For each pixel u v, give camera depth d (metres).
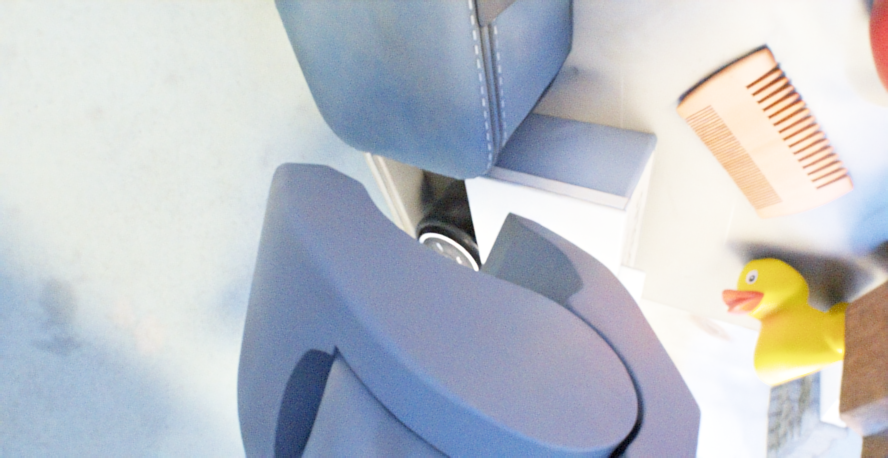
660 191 0.298
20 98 0.184
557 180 0.257
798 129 0.215
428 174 0.435
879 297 0.200
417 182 0.429
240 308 0.319
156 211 0.256
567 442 0.061
